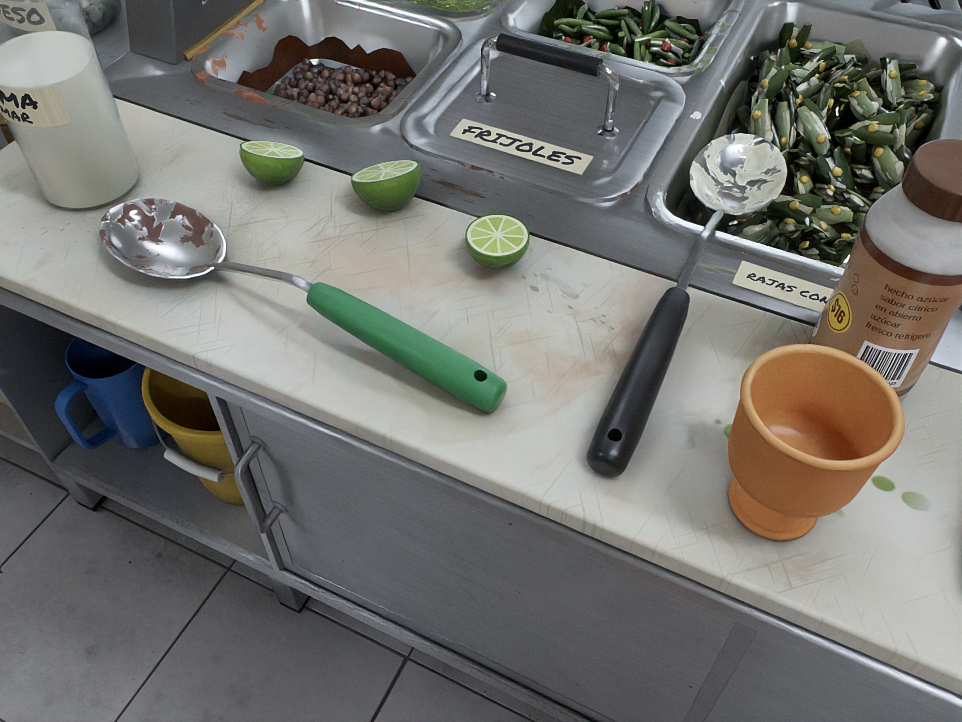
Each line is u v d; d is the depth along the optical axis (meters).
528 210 0.560
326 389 0.465
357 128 0.617
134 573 1.393
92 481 1.346
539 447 0.441
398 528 0.979
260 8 0.718
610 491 0.424
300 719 1.248
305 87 0.740
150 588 1.377
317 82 0.750
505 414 0.454
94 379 1.233
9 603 1.361
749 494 0.383
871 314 0.411
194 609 1.354
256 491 1.092
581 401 0.460
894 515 0.417
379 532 1.011
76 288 0.513
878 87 0.707
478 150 0.594
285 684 1.280
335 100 0.716
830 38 0.732
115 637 1.326
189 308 0.503
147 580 1.385
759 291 0.512
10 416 1.444
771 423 0.409
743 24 0.704
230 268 0.498
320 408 0.459
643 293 0.512
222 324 0.495
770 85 0.669
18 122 0.507
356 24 0.736
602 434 0.424
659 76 0.653
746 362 0.478
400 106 0.629
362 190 0.536
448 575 1.007
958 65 0.673
